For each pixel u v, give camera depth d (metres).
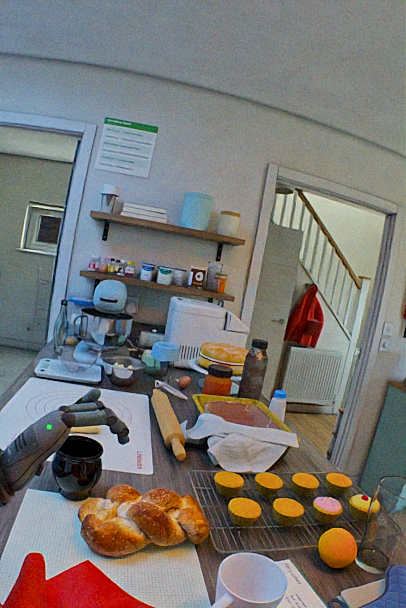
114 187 1.839
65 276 1.977
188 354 1.662
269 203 2.136
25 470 0.314
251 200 2.128
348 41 1.272
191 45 1.544
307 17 1.188
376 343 2.412
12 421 0.856
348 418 2.508
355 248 5.247
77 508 0.601
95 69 1.849
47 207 4.397
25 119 1.806
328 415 4.209
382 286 2.378
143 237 2.044
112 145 1.934
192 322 1.645
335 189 2.202
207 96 1.992
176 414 1.144
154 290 2.097
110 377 1.274
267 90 1.869
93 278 1.832
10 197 4.266
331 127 2.157
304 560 0.560
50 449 0.326
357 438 2.516
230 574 0.430
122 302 1.454
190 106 1.983
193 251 2.107
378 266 2.447
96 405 0.375
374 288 2.462
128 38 1.539
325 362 4.052
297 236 3.745
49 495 0.616
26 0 1.249
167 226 1.864
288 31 1.305
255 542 0.598
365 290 4.138
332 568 0.544
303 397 4.061
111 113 1.908
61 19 1.399
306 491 0.742
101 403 0.380
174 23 1.380
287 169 2.127
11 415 0.885
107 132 1.917
